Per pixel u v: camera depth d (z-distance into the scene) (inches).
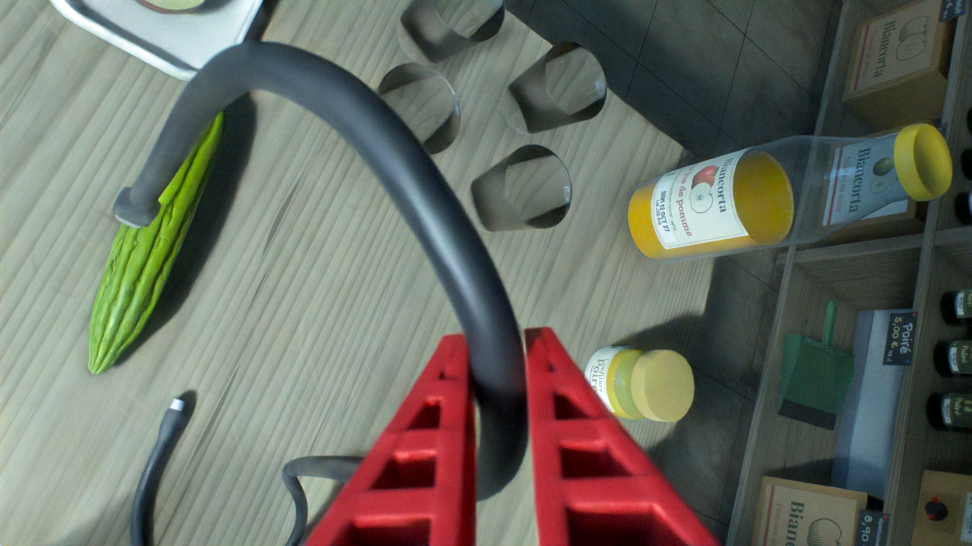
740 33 81.48
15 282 16.71
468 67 24.06
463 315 3.60
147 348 17.99
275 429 19.40
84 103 17.88
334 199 21.02
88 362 17.06
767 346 77.83
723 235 23.45
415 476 3.44
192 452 18.26
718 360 73.56
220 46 19.60
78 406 17.08
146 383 17.89
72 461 16.90
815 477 75.87
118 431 17.45
